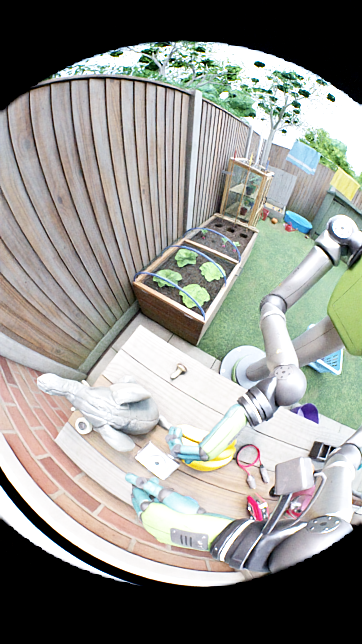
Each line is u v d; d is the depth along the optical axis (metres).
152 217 1.028
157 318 1.408
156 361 0.496
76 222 0.576
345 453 0.126
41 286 0.565
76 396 0.244
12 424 0.216
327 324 0.435
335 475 0.076
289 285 0.416
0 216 0.235
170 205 1.120
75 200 0.495
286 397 0.191
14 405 0.291
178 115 0.501
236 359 1.305
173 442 0.193
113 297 1.143
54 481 0.166
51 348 0.767
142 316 1.535
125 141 0.457
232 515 0.220
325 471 0.109
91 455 0.320
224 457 0.290
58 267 0.615
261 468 0.308
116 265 0.993
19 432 0.218
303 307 1.687
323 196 2.244
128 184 0.683
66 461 0.280
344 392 1.119
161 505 0.088
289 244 2.412
